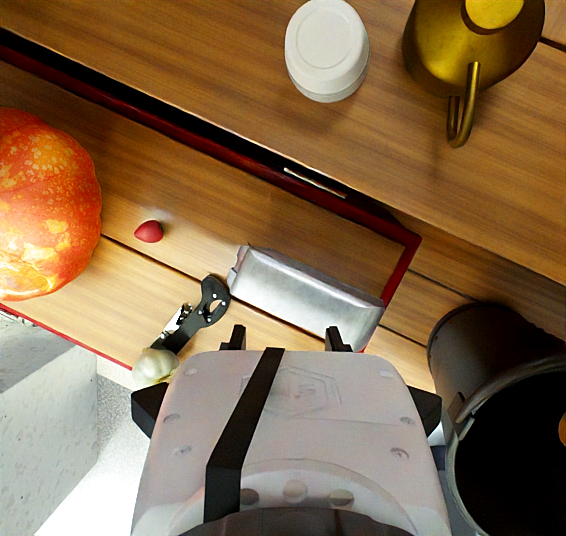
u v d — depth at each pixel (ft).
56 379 4.069
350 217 1.538
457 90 1.051
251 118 1.243
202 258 1.584
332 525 0.298
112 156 1.562
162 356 1.498
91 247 1.461
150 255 1.609
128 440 4.861
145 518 0.404
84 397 4.567
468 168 1.192
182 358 1.662
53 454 4.131
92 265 1.644
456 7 0.924
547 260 1.206
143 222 1.590
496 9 0.862
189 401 0.558
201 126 2.268
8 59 1.598
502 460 2.048
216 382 0.602
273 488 0.382
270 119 1.237
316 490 0.383
